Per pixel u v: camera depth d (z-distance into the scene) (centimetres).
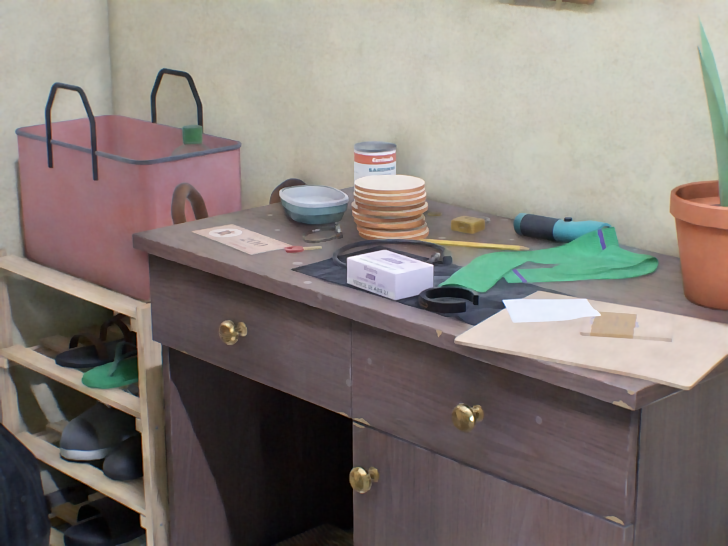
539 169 219.2
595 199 212.7
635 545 163.3
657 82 201.1
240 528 239.2
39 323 294.8
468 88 226.3
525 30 216.0
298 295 191.7
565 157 215.2
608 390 157.3
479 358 170.3
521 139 220.6
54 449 282.5
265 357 201.9
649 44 200.8
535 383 166.8
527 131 219.4
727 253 177.1
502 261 200.7
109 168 251.8
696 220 177.1
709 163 197.6
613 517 162.3
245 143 268.0
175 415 225.3
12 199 285.1
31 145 268.7
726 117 182.5
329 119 250.4
